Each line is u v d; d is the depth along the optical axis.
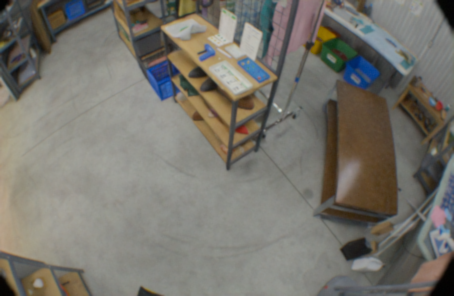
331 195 1.686
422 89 1.926
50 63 2.746
